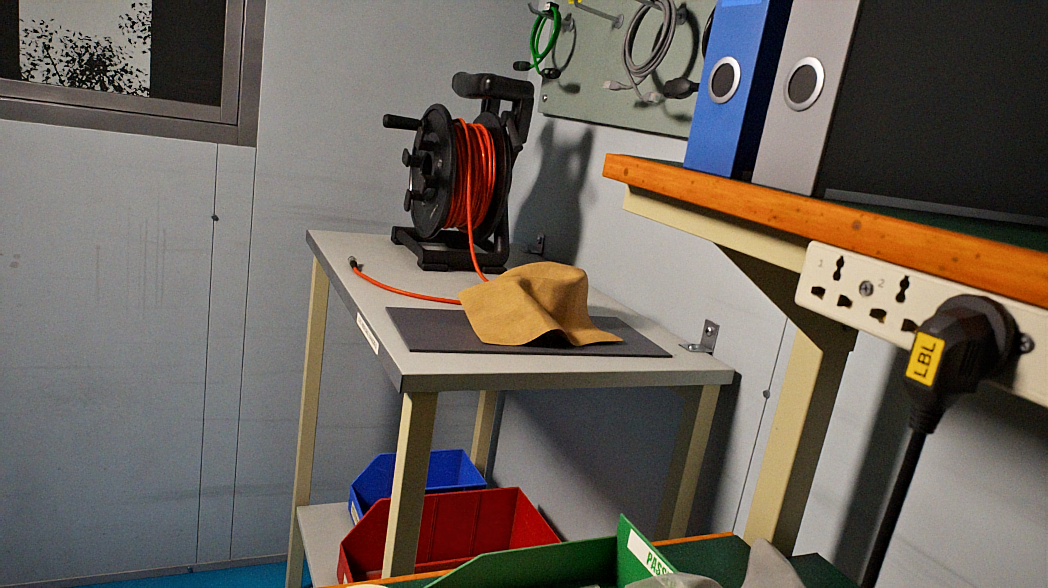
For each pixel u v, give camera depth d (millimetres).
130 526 1521
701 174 477
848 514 790
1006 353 288
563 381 837
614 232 1241
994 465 651
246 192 1424
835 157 411
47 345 1361
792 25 431
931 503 704
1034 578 618
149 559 1558
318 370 1425
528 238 1550
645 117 1138
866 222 355
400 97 1490
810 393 695
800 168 420
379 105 1478
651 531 1114
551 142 1469
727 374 938
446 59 1505
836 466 807
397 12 1440
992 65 437
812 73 415
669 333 1058
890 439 747
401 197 1551
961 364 290
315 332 1400
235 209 1425
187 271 1422
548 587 634
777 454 730
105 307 1382
